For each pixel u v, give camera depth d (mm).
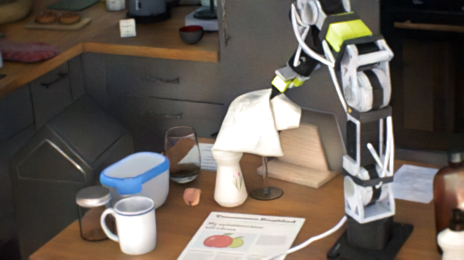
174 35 4371
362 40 2216
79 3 4890
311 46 2365
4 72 4084
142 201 2420
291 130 2662
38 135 3622
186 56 4197
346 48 2204
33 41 4308
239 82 4162
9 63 4179
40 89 4217
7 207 4102
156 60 4304
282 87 2362
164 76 4314
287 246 2367
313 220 2482
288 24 3997
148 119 4413
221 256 2345
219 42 4139
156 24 4527
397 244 2334
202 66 4228
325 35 2282
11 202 4121
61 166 3636
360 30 2254
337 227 2374
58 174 3650
